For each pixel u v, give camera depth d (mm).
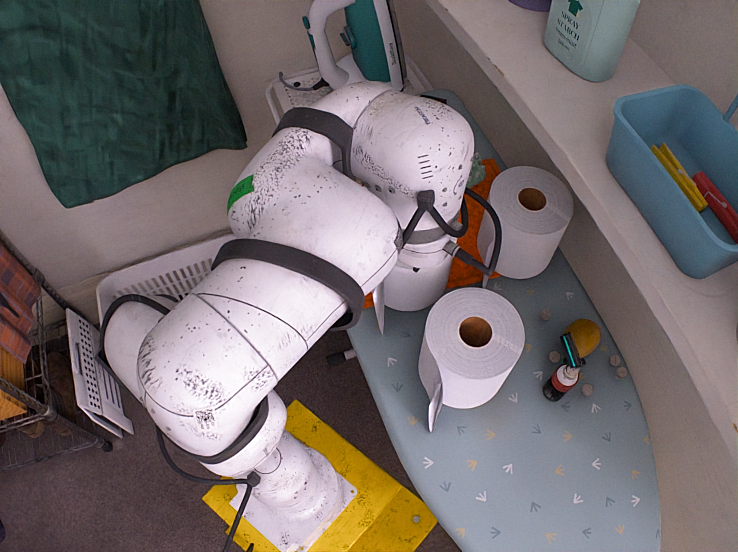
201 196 1459
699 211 412
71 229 1360
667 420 697
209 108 1126
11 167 1112
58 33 836
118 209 1374
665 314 378
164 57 983
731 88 428
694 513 667
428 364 644
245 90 1219
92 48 887
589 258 792
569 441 665
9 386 1029
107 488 1448
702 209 406
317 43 905
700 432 625
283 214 340
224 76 1163
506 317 631
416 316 761
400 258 492
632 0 406
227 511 775
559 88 489
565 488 635
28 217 1258
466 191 471
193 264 1617
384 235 349
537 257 732
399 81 990
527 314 758
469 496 637
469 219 835
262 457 388
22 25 800
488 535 611
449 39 990
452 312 636
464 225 449
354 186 358
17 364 1204
